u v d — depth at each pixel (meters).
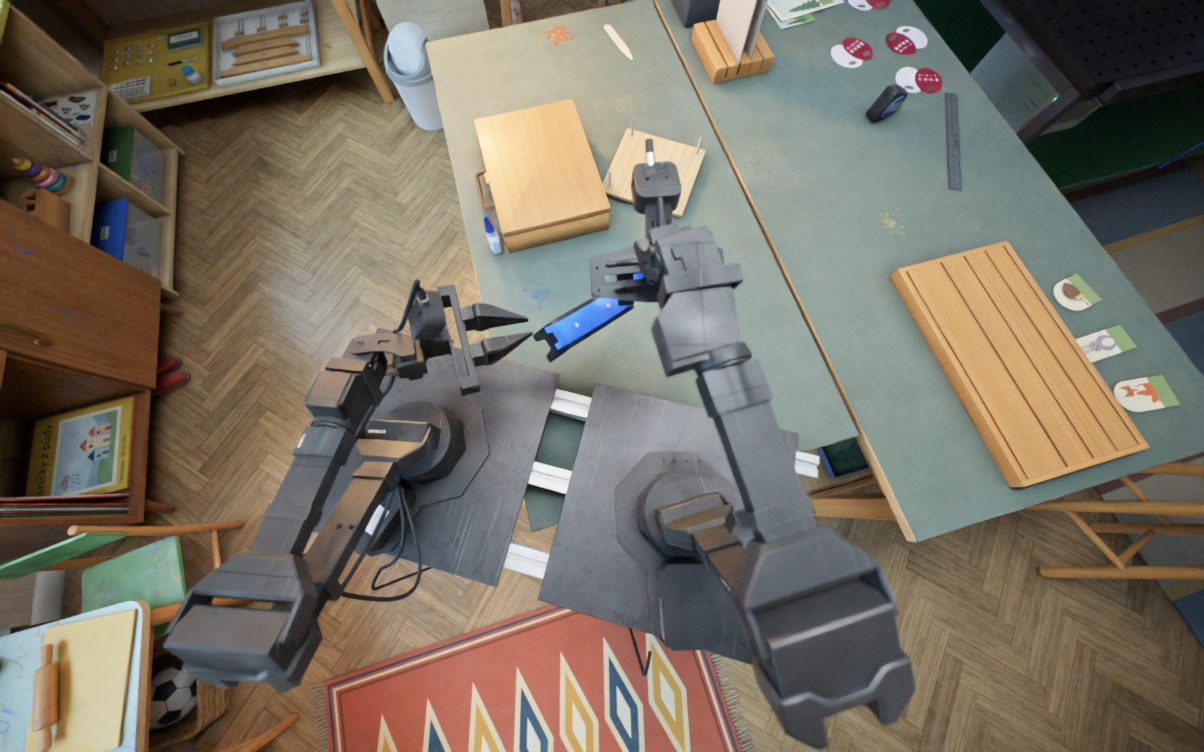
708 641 0.612
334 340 1.696
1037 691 1.306
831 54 1.120
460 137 1.043
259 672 0.367
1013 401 0.794
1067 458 0.760
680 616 0.623
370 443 0.600
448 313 1.730
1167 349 0.853
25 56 1.526
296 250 1.831
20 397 1.297
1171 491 1.481
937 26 1.906
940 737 1.272
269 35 1.926
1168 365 0.842
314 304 1.748
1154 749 1.258
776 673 0.277
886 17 1.164
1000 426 0.779
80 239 1.444
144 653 0.970
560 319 0.616
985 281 0.874
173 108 2.096
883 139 1.029
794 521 0.302
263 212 1.895
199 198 1.923
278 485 1.520
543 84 1.096
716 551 0.485
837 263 0.922
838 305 0.890
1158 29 1.048
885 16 1.165
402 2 1.932
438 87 1.096
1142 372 0.838
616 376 0.845
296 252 1.828
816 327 0.875
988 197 0.973
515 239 0.897
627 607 0.675
